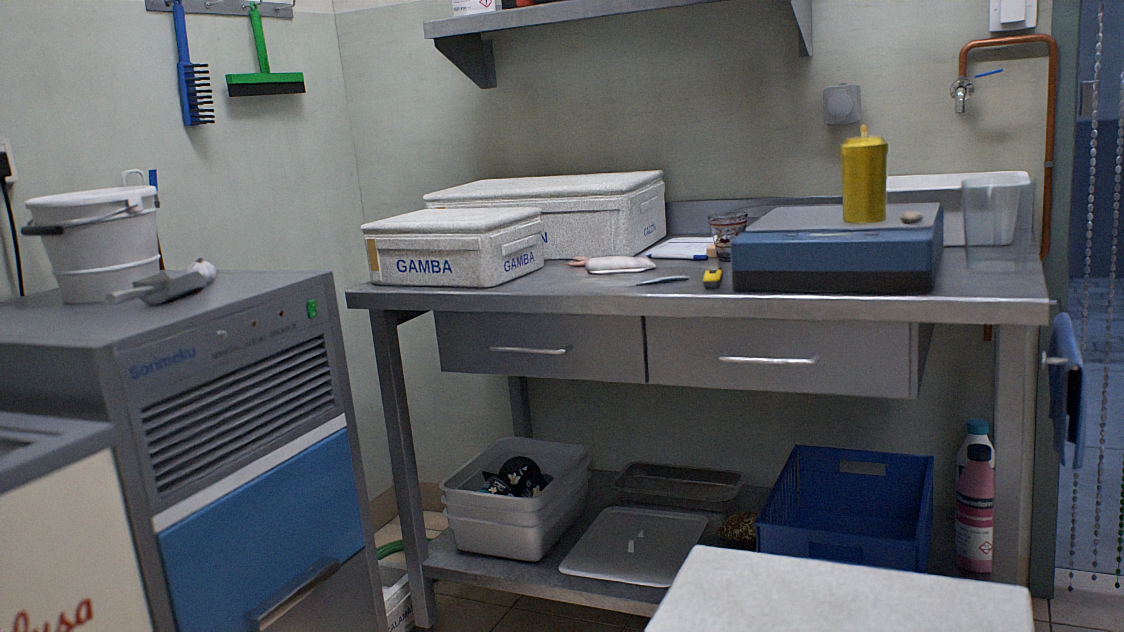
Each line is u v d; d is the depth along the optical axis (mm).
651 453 2398
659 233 2104
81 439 1120
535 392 2505
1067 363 1404
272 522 1508
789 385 1534
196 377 1361
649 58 2122
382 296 1820
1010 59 1809
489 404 2583
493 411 2583
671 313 1560
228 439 1423
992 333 1958
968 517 1765
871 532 1957
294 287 1548
